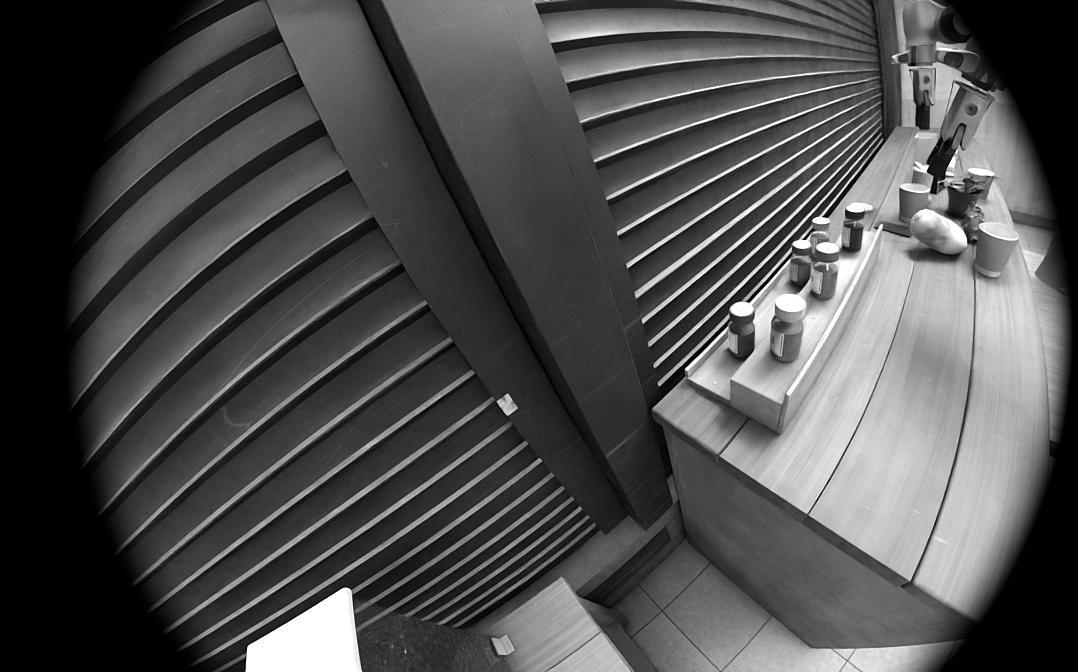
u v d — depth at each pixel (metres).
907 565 0.203
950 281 0.449
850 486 0.311
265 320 0.292
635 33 0.403
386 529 0.471
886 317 0.478
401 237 0.328
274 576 0.360
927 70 0.393
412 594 0.546
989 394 0.265
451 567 0.584
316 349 0.338
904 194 0.631
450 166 0.288
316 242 0.301
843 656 0.511
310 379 0.340
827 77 0.861
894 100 1.484
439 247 0.356
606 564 0.756
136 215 0.164
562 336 0.405
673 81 0.489
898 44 1.416
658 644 0.787
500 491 0.576
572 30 0.364
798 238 1.002
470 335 0.415
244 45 0.169
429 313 0.410
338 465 0.389
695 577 0.934
